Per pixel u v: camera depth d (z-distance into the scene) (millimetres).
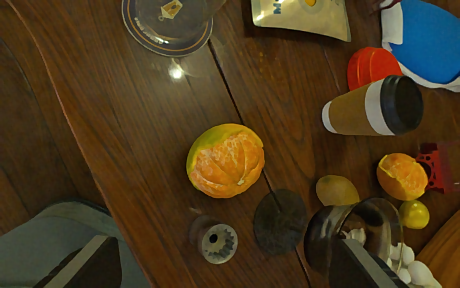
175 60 255
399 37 382
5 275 504
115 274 87
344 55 360
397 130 243
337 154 340
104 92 225
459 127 505
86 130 217
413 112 248
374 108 250
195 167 212
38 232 524
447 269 372
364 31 386
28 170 759
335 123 307
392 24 385
